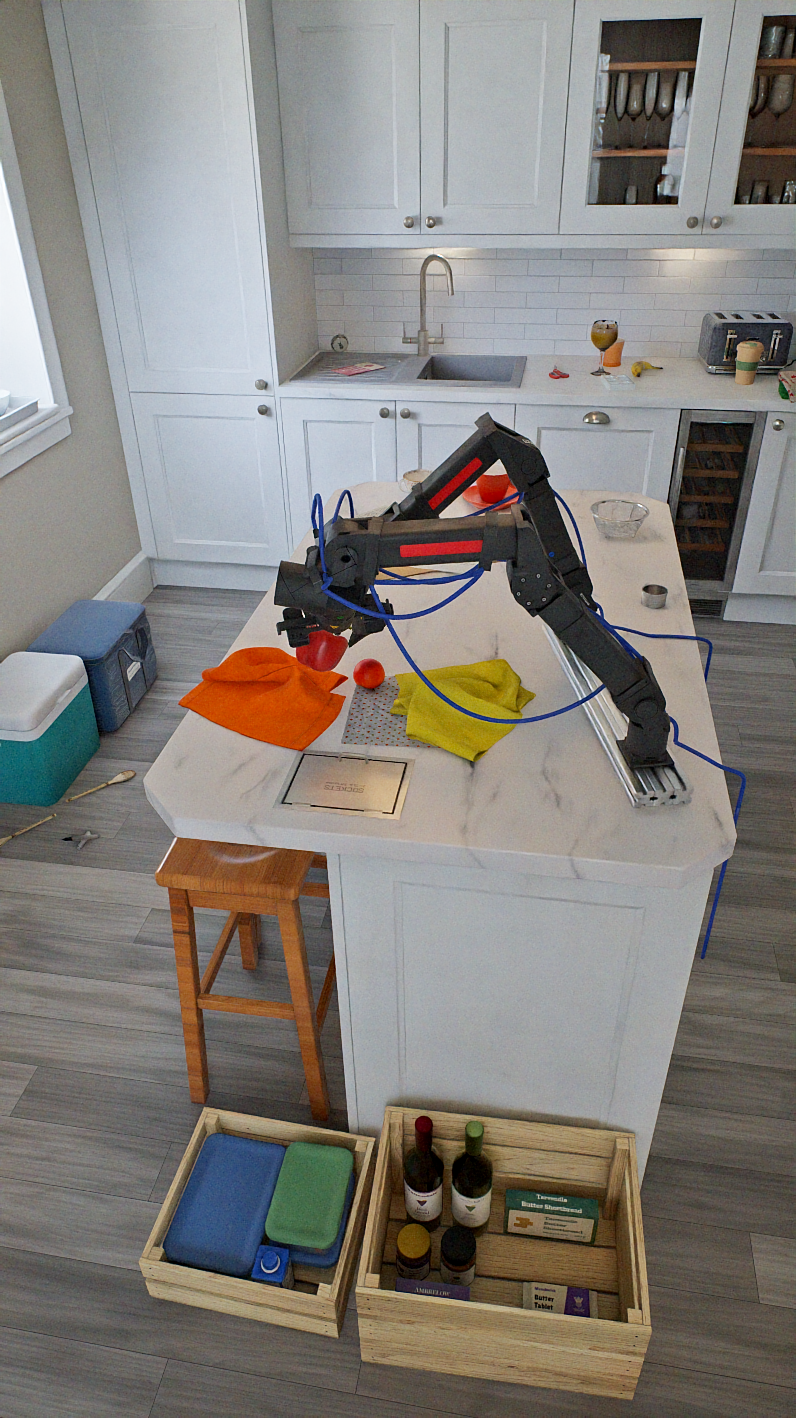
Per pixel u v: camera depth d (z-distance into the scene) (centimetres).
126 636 315.4
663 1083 156.7
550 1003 151.7
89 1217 176.5
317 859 214.5
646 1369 153.8
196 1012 182.1
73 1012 217.1
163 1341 158.4
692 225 321.7
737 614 375.7
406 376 356.2
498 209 331.8
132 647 320.6
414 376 356.1
